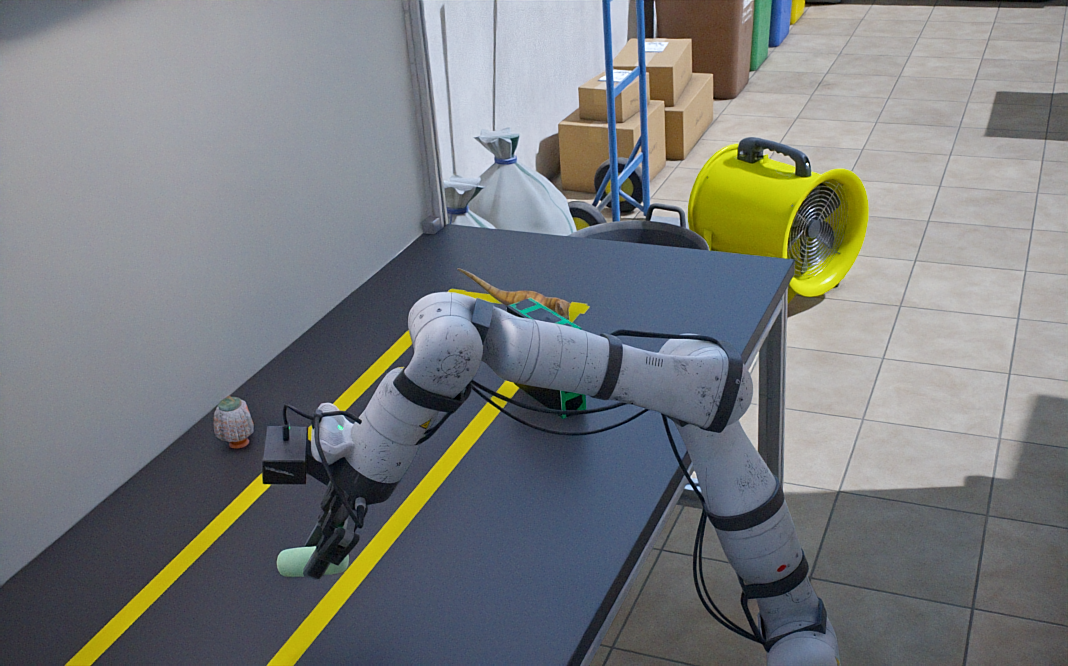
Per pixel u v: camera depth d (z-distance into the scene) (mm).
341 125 2243
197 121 1878
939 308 3708
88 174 1684
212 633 1516
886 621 2536
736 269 2312
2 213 1557
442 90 3952
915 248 4088
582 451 1811
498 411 1926
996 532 2762
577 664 1456
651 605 2631
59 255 1654
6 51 1532
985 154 4785
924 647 2462
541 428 1400
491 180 3869
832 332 3625
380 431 1334
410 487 1761
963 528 2783
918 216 4314
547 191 3881
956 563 2679
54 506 1701
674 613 2604
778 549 1499
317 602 1554
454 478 1773
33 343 1630
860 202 3723
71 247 1672
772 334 2373
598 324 2158
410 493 1748
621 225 3760
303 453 1348
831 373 3420
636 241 3766
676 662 2475
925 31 6357
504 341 1329
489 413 1923
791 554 1516
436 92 3916
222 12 1900
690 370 1376
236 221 1995
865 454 3066
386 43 2351
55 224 1641
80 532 1723
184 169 1864
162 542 1689
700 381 1381
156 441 1880
